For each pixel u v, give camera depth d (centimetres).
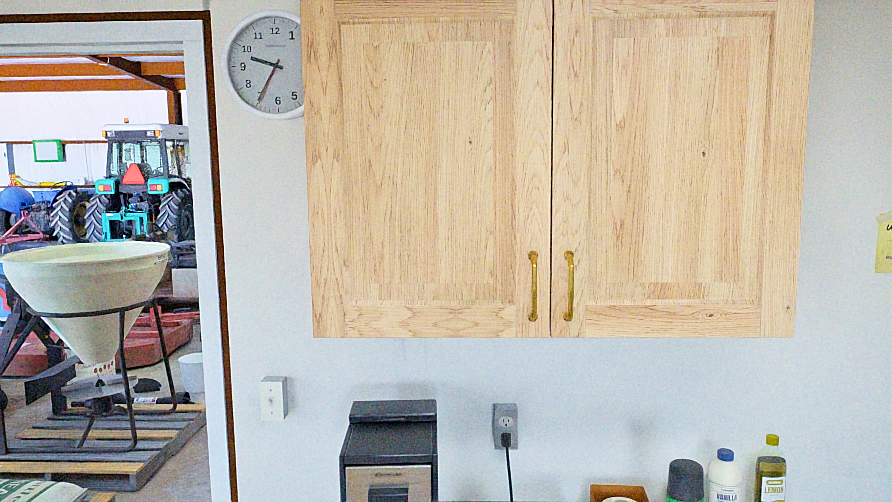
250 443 181.7
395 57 134.1
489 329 140.8
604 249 137.9
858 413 173.9
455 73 134.1
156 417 448.1
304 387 179.0
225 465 182.2
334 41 134.0
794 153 133.4
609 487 173.6
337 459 181.3
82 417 449.8
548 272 138.6
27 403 396.3
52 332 615.4
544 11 131.7
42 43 169.0
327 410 179.6
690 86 132.6
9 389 542.4
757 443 176.1
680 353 173.6
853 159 165.3
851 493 176.9
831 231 167.9
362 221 139.0
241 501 184.1
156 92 1551.6
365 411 153.4
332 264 140.2
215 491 183.4
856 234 167.8
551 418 177.4
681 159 134.6
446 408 178.2
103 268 375.2
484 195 137.1
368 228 139.0
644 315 139.1
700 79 132.3
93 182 1588.3
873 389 172.9
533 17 131.9
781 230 135.6
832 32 161.5
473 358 176.0
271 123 169.8
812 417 174.6
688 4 130.4
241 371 179.0
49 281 368.3
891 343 171.1
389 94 135.1
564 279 138.7
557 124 134.5
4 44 169.9
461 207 137.6
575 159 135.3
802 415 174.6
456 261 139.2
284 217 172.9
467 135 135.6
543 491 180.2
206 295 176.0
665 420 176.2
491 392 177.1
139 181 1180.6
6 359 387.0
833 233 168.0
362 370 177.7
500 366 176.0
